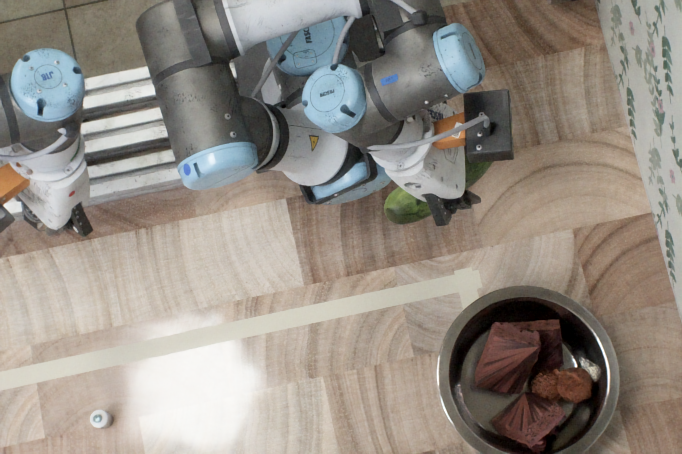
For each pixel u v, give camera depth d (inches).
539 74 63.35
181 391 60.28
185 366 60.52
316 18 46.56
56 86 43.02
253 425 59.93
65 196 48.66
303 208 62.05
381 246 61.63
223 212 62.04
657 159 58.95
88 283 61.37
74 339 60.83
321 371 60.42
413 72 45.15
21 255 61.68
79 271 61.50
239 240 61.75
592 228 61.74
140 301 61.17
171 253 61.64
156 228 61.90
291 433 59.84
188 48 45.44
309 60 53.20
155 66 45.85
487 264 61.41
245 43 46.44
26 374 60.50
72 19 97.48
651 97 57.83
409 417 59.95
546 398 57.70
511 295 57.83
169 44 45.52
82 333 60.88
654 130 58.45
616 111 62.93
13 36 97.24
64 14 97.57
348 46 54.12
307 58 53.22
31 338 60.85
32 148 45.81
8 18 97.53
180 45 45.45
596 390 58.04
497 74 63.37
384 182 53.90
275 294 61.19
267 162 48.42
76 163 48.36
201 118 44.89
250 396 60.21
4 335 60.89
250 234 61.80
